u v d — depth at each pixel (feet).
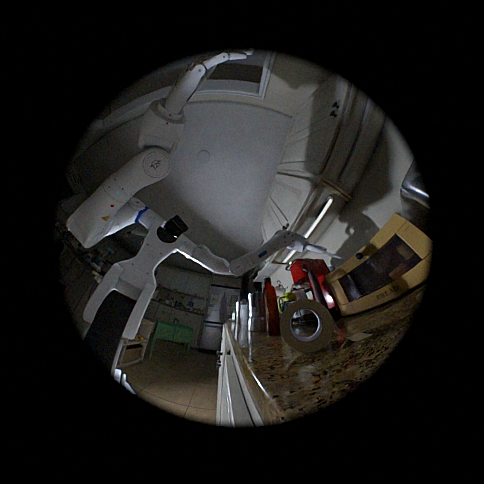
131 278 0.674
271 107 1.590
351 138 0.493
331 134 0.592
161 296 7.443
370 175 0.648
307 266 1.207
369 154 0.507
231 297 7.305
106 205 0.306
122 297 0.524
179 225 1.530
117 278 0.534
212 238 6.606
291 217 1.743
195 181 3.878
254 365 0.171
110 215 0.376
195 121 2.002
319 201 1.316
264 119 2.027
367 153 0.515
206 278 9.691
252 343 0.424
